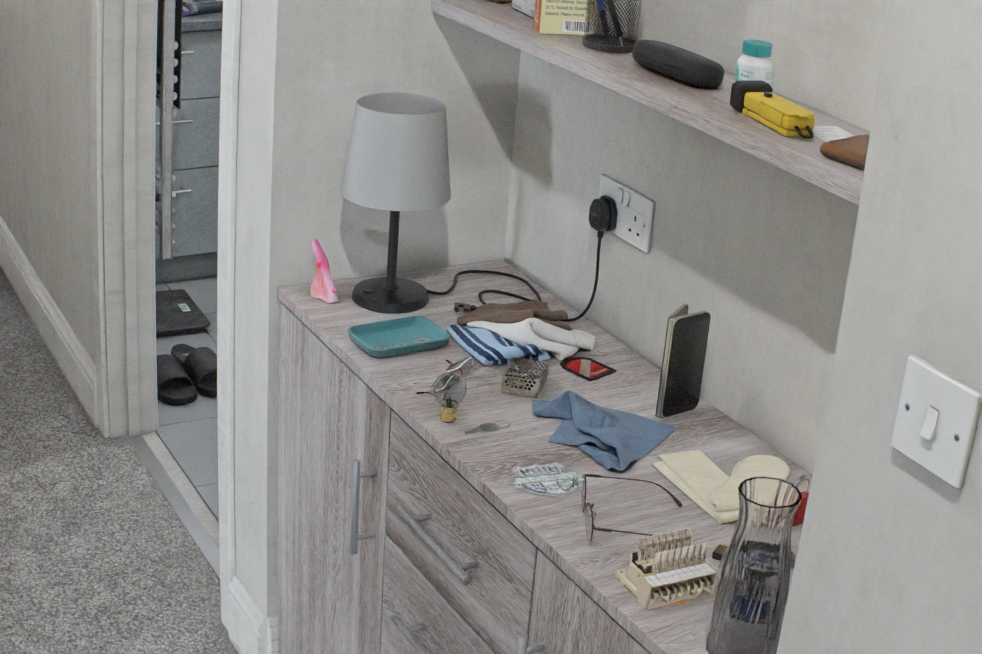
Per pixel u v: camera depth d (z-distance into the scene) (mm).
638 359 2330
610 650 1709
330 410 2363
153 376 3675
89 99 3455
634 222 2324
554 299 2536
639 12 2137
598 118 2389
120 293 3547
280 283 2515
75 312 3847
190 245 4599
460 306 2459
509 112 2608
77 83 3548
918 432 1197
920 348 1195
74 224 3735
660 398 2129
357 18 2397
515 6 2371
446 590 2076
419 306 2447
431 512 2084
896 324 1217
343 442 2333
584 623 1754
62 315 3990
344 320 2388
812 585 1356
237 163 2571
